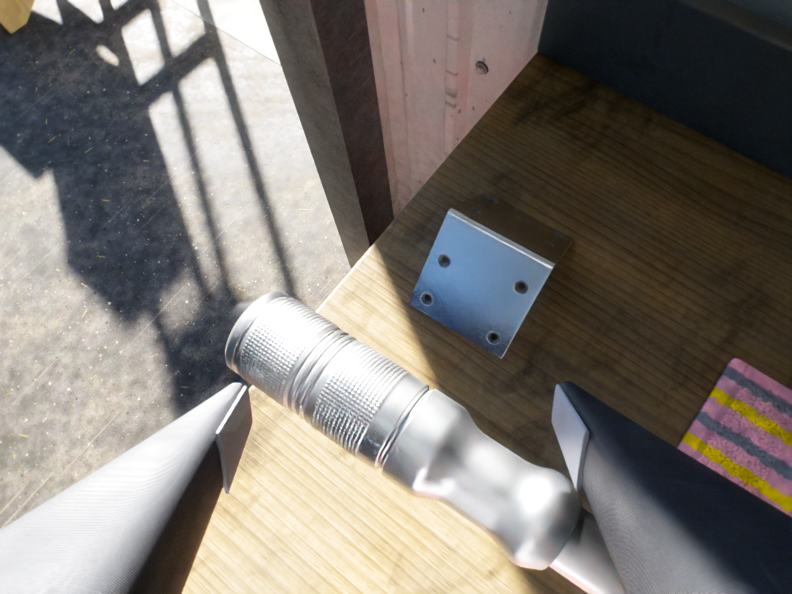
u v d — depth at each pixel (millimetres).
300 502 369
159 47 1691
